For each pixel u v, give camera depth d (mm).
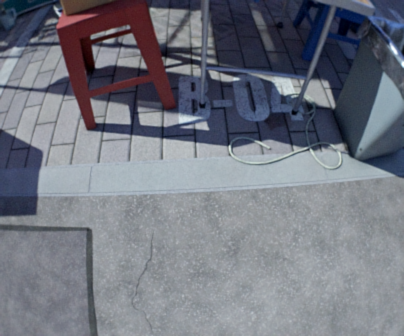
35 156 902
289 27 1258
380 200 830
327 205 827
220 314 681
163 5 1343
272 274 733
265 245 773
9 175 862
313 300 690
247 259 755
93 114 897
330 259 746
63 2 563
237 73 1079
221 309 688
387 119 652
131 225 798
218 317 677
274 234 788
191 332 655
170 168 882
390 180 866
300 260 749
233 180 864
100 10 608
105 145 923
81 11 615
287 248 767
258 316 676
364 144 810
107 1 620
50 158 899
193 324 667
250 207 827
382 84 635
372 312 650
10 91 1072
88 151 912
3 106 1028
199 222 806
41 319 635
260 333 651
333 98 1035
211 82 1053
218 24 1245
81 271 724
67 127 960
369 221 797
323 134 951
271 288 714
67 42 632
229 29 1225
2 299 644
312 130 957
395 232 773
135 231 790
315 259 749
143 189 848
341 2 488
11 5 1330
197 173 874
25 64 1160
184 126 957
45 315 644
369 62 668
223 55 1130
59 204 820
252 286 718
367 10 486
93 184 853
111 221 801
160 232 790
